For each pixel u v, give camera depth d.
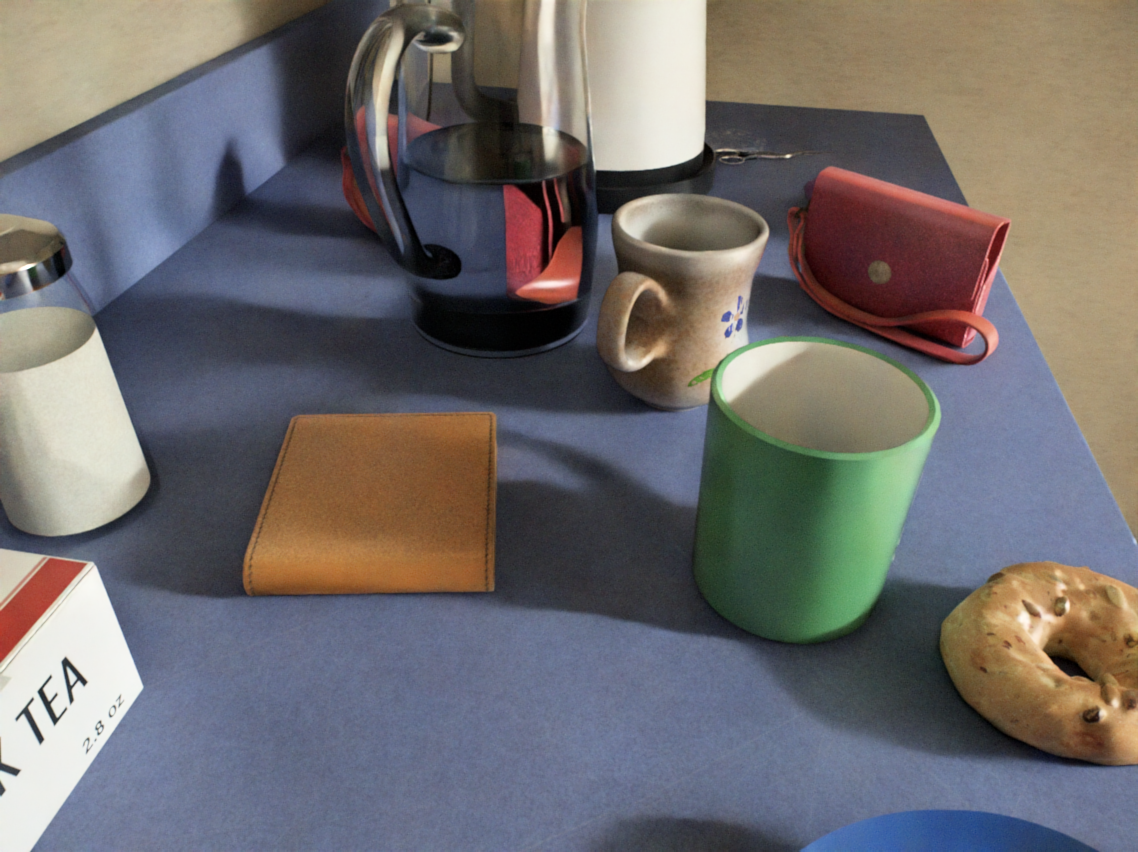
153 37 0.620
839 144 0.864
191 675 0.338
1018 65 1.195
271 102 0.749
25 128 0.516
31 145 0.522
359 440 0.427
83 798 0.297
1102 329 1.380
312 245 0.654
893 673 0.345
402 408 0.485
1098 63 1.177
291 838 0.287
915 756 0.315
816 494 0.307
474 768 0.308
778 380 0.370
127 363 0.517
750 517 0.326
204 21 0.678
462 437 0.430
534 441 0.463
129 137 0.575
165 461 0.444
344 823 0.291
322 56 0.833
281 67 0.759
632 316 0.452
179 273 0.613
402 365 0.521
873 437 0.365
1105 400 1.446
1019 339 0.560
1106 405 1.450
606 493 0.430
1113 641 0.335
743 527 0.331
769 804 0.299
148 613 0.363
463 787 0.302
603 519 0.415
